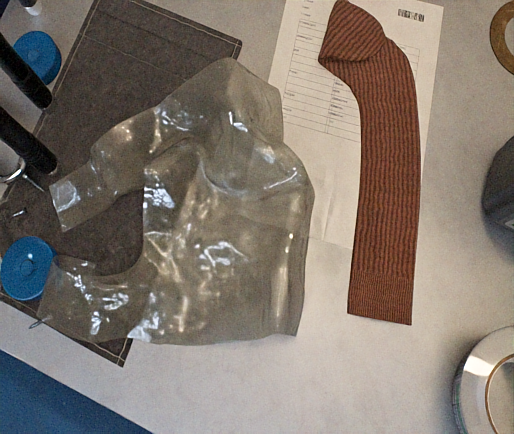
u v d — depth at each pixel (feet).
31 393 4.214
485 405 1.188
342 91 1.605
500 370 1.373
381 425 1.344
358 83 1.597
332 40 1.598
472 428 1.180
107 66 1.643
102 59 1.650
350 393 1.367
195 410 1.366
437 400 1.357
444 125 1.567
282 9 1.692
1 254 1.486
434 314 1.417
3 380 4.247
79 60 1.652
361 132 1.557
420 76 1.612
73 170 1.551
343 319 1.419
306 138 1.566
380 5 1.685
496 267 1.447
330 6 1.689
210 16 1.692
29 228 1.505
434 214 1.493
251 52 1.652
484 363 1.222
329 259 1.465
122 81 1.627
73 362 1.407
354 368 1.384
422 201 1.504
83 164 1.555
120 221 1.504
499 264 1.449
